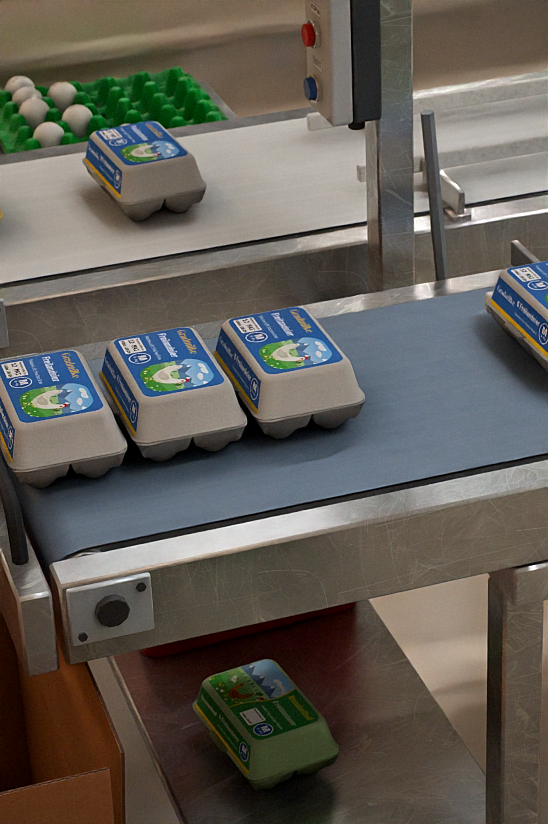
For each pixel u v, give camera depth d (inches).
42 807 65.07
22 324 84.43
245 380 72.59
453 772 82.73
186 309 86.51
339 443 72.32
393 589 69.53
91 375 71.78
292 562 67.70
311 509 68.74
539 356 75.14
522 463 71.13
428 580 69.83
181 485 70.24
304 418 71.89
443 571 69.86
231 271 86.37
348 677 88.64
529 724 75.29
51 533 68.30
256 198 91.99
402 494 69.35
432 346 78.57
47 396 70.44
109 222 90.30
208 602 67.37
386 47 80.42
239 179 94.03
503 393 75.05
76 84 108.86
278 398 71.23
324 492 69.44
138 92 109.99
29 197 93.18
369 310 81.54
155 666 89.93
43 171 95.87
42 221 90.71
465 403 74.50
